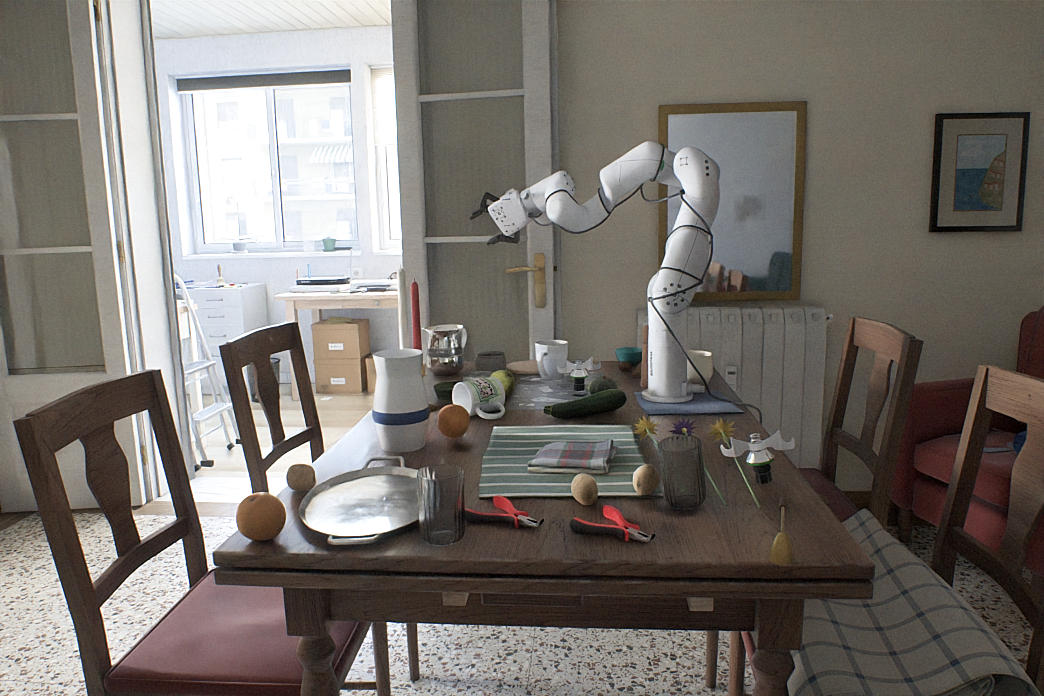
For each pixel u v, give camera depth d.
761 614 1.041
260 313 5.524
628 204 2.889
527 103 2.715
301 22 5.078
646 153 1.780
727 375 2.849
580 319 2.983
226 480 3.548
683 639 2.125
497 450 1.445
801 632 1.040
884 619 1.226
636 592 0.975
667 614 1.074
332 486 1.262
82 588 1.226
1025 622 2.141
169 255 3.398
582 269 2.948
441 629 2.210
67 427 1.283
